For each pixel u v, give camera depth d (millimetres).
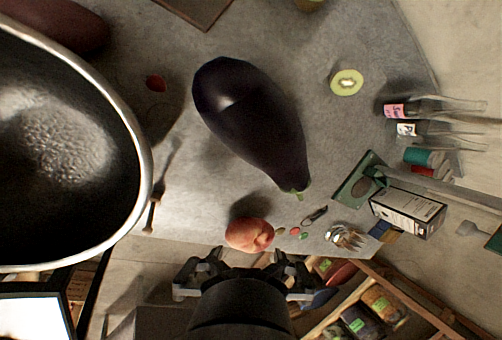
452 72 279
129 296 1315
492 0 156
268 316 103
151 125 235
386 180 460
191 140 266
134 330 869
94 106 180
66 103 173
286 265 212
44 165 192
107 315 1288
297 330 1416
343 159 424
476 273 818
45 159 191
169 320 1050
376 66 345
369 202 554
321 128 357
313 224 488
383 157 492
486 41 195
